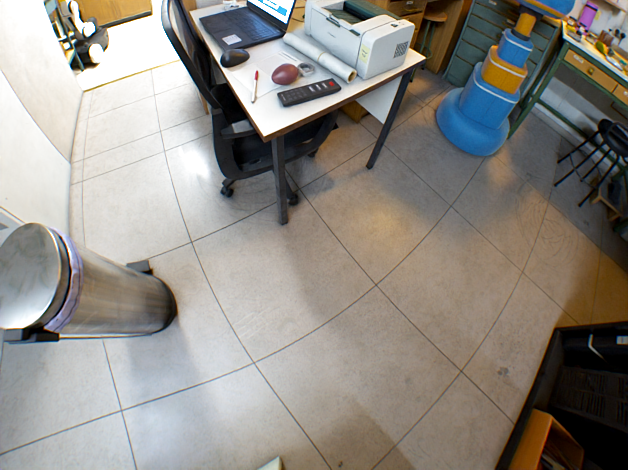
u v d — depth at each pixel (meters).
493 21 1.424
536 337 0.339
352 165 1.259
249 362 0.458
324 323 0.613
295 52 0.796
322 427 0.249
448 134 1.395
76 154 1.096
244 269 0.787
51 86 1.063
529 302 0.486
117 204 0.918
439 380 0.339
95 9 2.390
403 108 1.651
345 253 0.865
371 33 0.620
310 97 0.594
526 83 1.306
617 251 0.444
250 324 0.594
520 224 0.845
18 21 0.750
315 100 0.606
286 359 0.482
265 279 0.760
